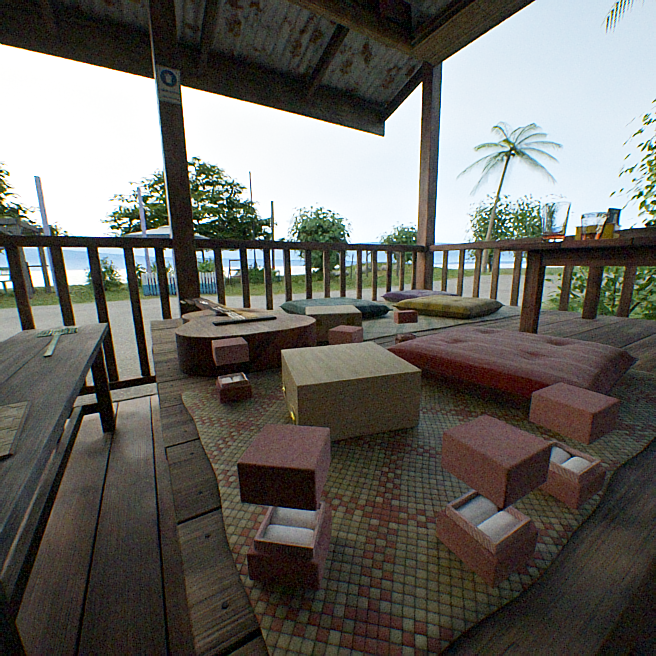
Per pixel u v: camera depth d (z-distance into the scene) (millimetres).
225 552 260
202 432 447
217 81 2239
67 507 855
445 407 518
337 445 413
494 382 519
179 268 1477
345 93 2737
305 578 223
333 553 256
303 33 2152
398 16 1874
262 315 944
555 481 308
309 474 203
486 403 531
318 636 196
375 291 2178
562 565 243
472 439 235
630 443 400
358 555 254
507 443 228
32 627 558
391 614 208
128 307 5355
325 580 232
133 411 1443
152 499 888
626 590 221
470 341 682
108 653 522
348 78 2586
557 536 266
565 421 294
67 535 763
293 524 250
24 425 435
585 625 200
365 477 350
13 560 556
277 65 2360
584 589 224
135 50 1965
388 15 1837
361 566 244
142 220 9045
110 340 1414
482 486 220
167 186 1395
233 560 253
